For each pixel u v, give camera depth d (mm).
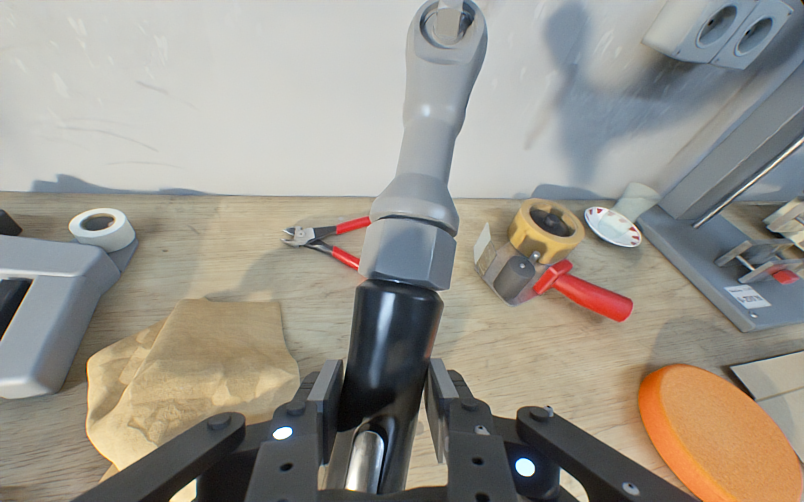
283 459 63
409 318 116
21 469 233
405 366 115
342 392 123
